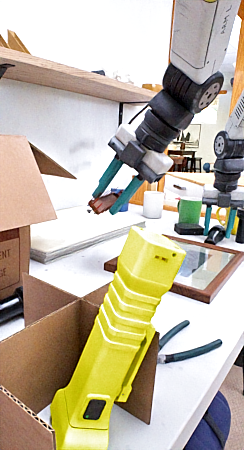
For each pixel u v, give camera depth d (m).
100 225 0.933
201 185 2.004
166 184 2.627
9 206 0.440
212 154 7.737
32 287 0.385
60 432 0.268
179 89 0.474
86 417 0.261
